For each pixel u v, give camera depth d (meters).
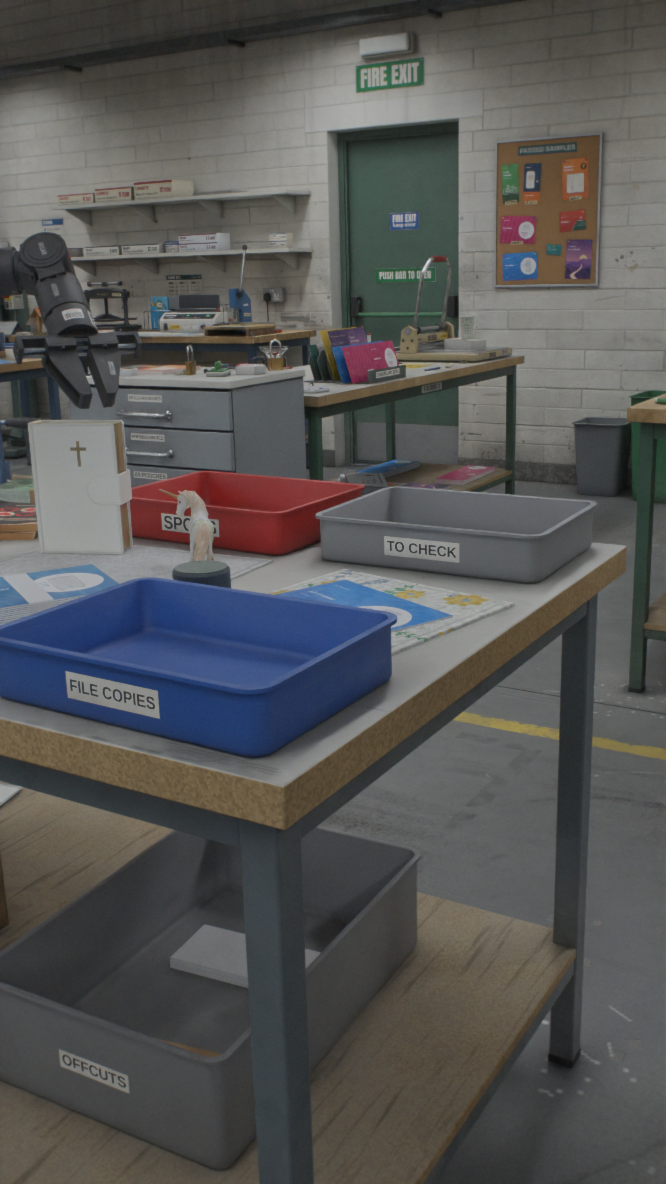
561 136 6.230
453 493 1.737
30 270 1.399
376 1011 1.642
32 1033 1.455
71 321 1.352
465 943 1.801
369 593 1.420
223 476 1.953
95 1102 1.428
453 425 7.191
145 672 0.990
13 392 8.518
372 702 1.080
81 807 2.301
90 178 7.964
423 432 7.309
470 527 1.737
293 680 0.979
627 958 2.125
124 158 7.774
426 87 6.569
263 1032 1.034
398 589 1.443
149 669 0.991
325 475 7.221
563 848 1.746
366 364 4.668
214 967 1.720
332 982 1.542
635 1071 1.826
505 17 6.242
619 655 3.769
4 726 1.068
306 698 1.000
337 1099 1.468
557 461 6.719
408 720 1.093
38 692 1.080
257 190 7.305
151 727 1.011
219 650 1.229
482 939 1.811
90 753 1.017
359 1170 1.350
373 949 1.649
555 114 6.234
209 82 7.293
